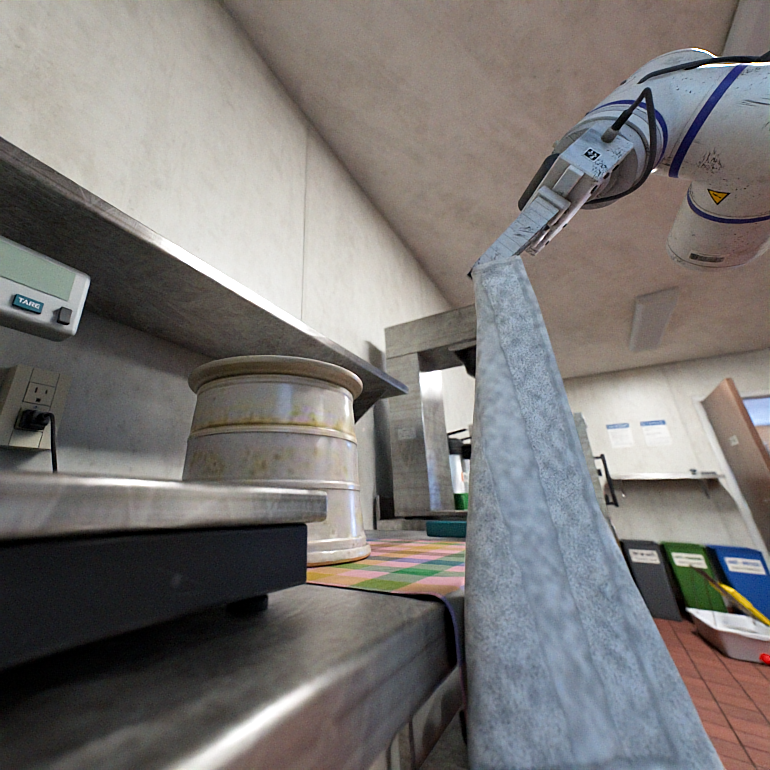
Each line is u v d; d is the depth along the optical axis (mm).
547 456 284
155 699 129
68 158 714
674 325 3515
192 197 956
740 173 397
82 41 797
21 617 129
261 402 455
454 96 1548
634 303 3129
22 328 439
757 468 3289
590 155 361
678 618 3517
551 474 278
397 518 1463
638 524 4127
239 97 1224
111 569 153
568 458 283
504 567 247
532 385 308
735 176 402
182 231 905
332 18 1305
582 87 1527
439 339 1457
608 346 3964
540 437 290
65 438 610
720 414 3726
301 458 437
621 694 224
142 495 159
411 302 2261
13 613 127
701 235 486
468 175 1914
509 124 1662
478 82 1499
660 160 422
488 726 205
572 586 246
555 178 378
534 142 1744
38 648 131
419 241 2391
